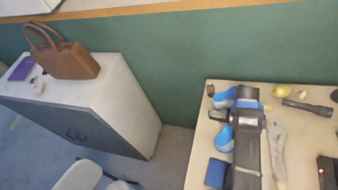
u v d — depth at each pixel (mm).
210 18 746
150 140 1577
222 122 620
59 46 899
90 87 988
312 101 822
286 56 796
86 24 967
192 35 840
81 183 954
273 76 910
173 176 1524
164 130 1769
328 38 687
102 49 1104
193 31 821
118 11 842
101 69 1045
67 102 972
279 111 835
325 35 681
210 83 889
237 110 445
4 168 2017
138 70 1181
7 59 1570
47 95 1045
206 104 949
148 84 1286
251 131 411
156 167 1599
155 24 846
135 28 898
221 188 720
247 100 489
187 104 1366
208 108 934
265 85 921
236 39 794
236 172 374
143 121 1429
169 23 820
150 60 1067
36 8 752
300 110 814
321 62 776
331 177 631
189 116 1518
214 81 1012
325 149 715
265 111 851
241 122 432
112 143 1342
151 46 970
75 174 913
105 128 1066
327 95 820
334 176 631
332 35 675
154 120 1616
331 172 638
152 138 1611
